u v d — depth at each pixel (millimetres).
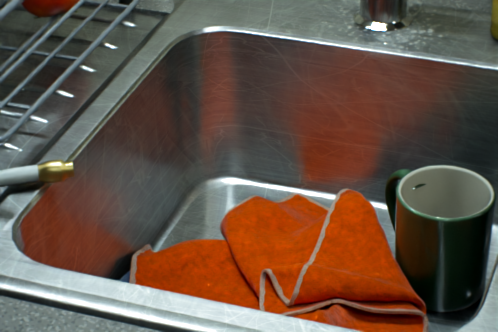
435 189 1124
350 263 1100
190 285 1127
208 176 1271
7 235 946
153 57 1164
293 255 1130
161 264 1135
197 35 1208
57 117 1094
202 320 861
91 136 1060
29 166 994
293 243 1142
